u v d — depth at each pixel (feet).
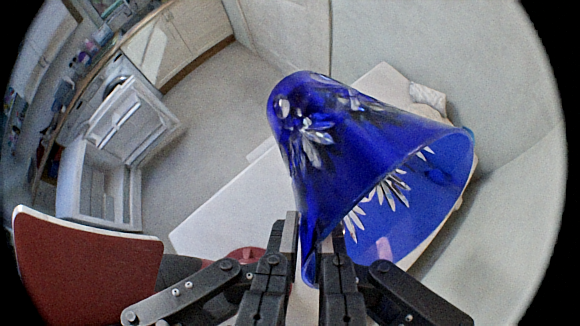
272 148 2.036
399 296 0.172
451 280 1.064
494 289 0.480
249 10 4.315
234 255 1.718
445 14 1.052
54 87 3.132
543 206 0.329
